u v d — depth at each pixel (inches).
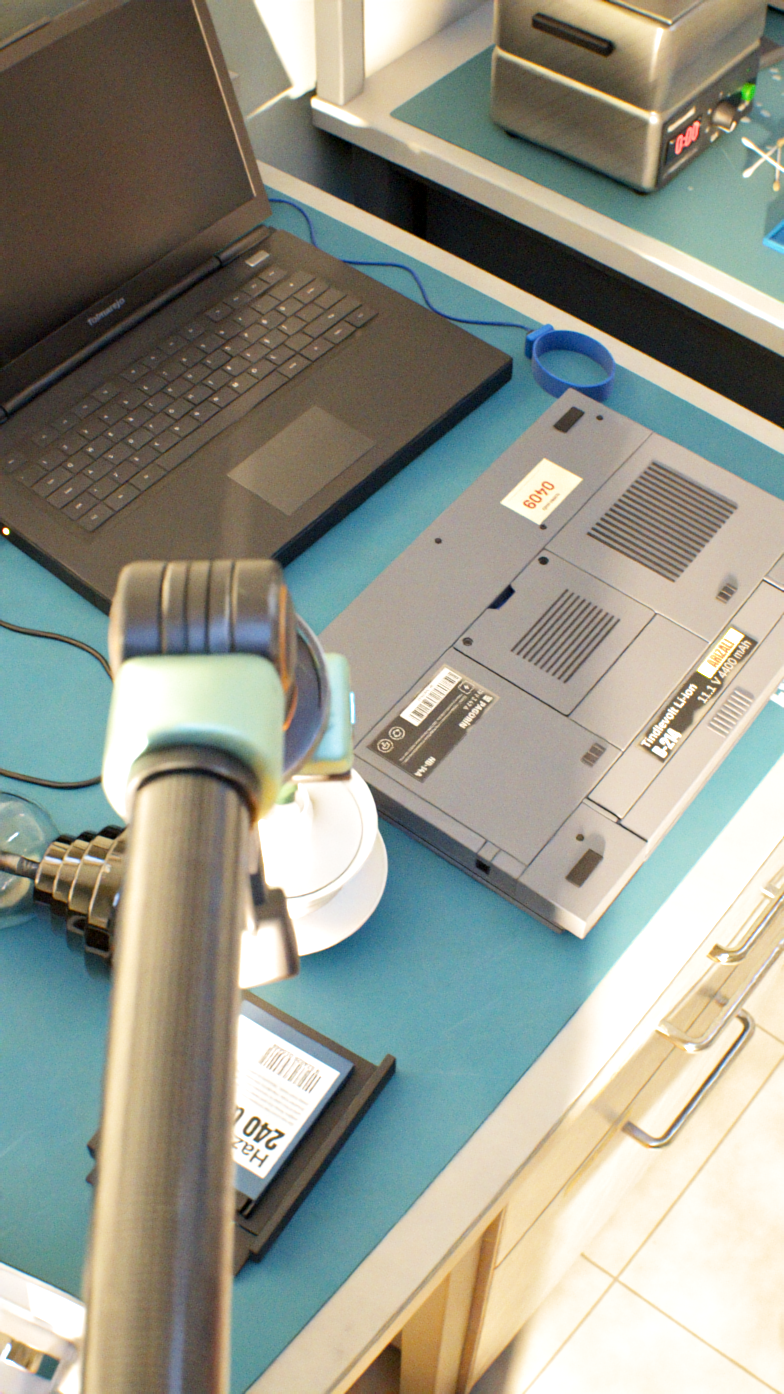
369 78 55.12
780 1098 68.94
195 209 46.87
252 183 47.99
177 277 47.22
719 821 37.92
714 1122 68.39
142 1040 14.83
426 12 55.64
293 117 55.65
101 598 41.02
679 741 37.80
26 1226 32.40
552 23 47.35
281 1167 32.66
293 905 33.73
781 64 55.89
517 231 56.65
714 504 42.04
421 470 44.43
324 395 44.81
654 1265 64.75
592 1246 65.31
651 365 46.95
